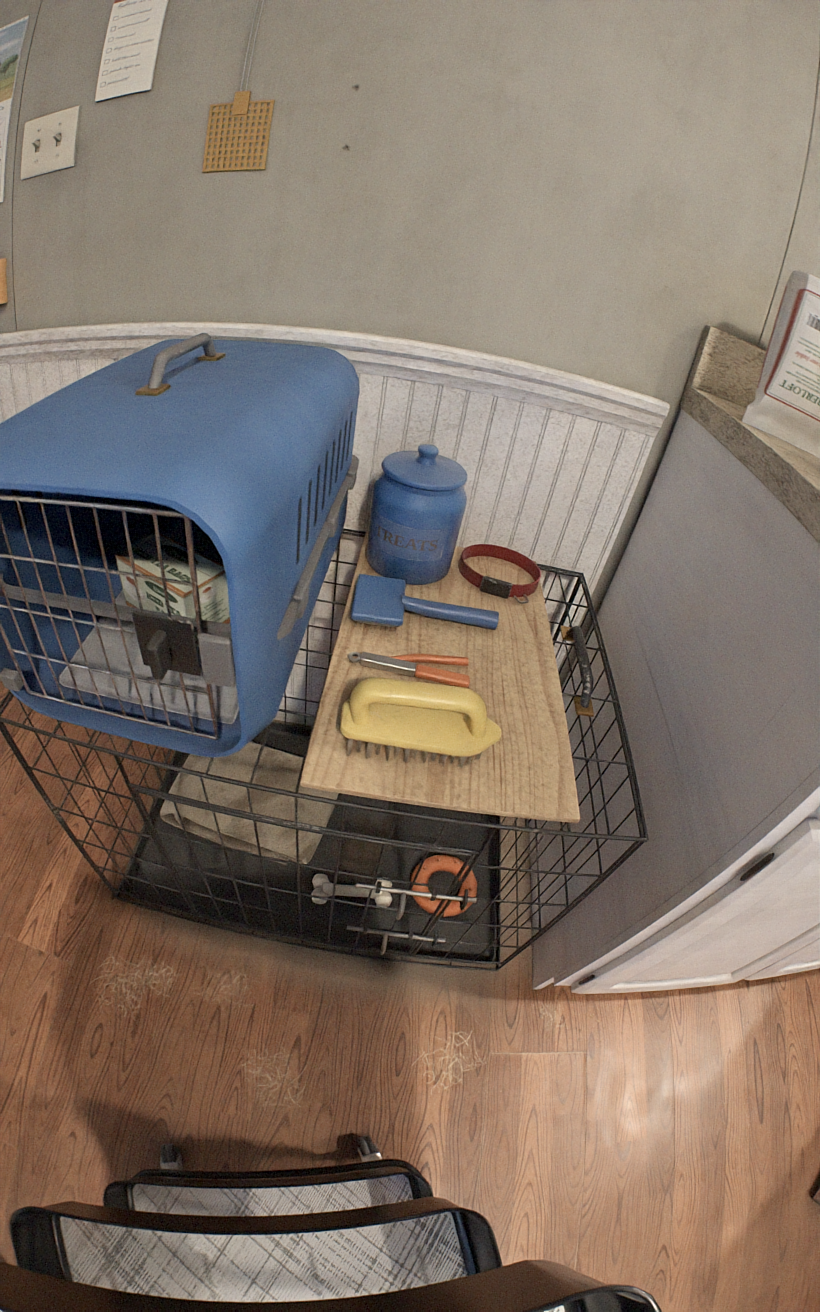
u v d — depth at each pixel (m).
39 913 0.799
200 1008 0.749
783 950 0.618
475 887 0.969
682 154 0.437
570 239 0.561
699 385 0.648
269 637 0.436
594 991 0.727
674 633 0.662
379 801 1.123
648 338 0.636
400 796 0.505
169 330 0.674
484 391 0.722
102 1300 0.077
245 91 0.432
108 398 0.406
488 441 0.777
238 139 0.489
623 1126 0.637
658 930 0.568
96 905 0.845
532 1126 0.647
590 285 0.601
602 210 0.523
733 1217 0.434
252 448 0.361
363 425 0.780
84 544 0.610
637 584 0.804
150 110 0.441
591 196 0.512
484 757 0.554
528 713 0.609
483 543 0.899
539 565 0.878
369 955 0.875
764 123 0.358
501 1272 0.132
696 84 0.349
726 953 0.600
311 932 0.887
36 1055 0.596
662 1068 0.722
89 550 0.625
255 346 0.588
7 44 0.273
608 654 0.882
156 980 0.769
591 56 0.359
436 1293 0.119
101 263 0.611
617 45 0.336
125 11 0.292
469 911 0.958
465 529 0.886
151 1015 0.718
